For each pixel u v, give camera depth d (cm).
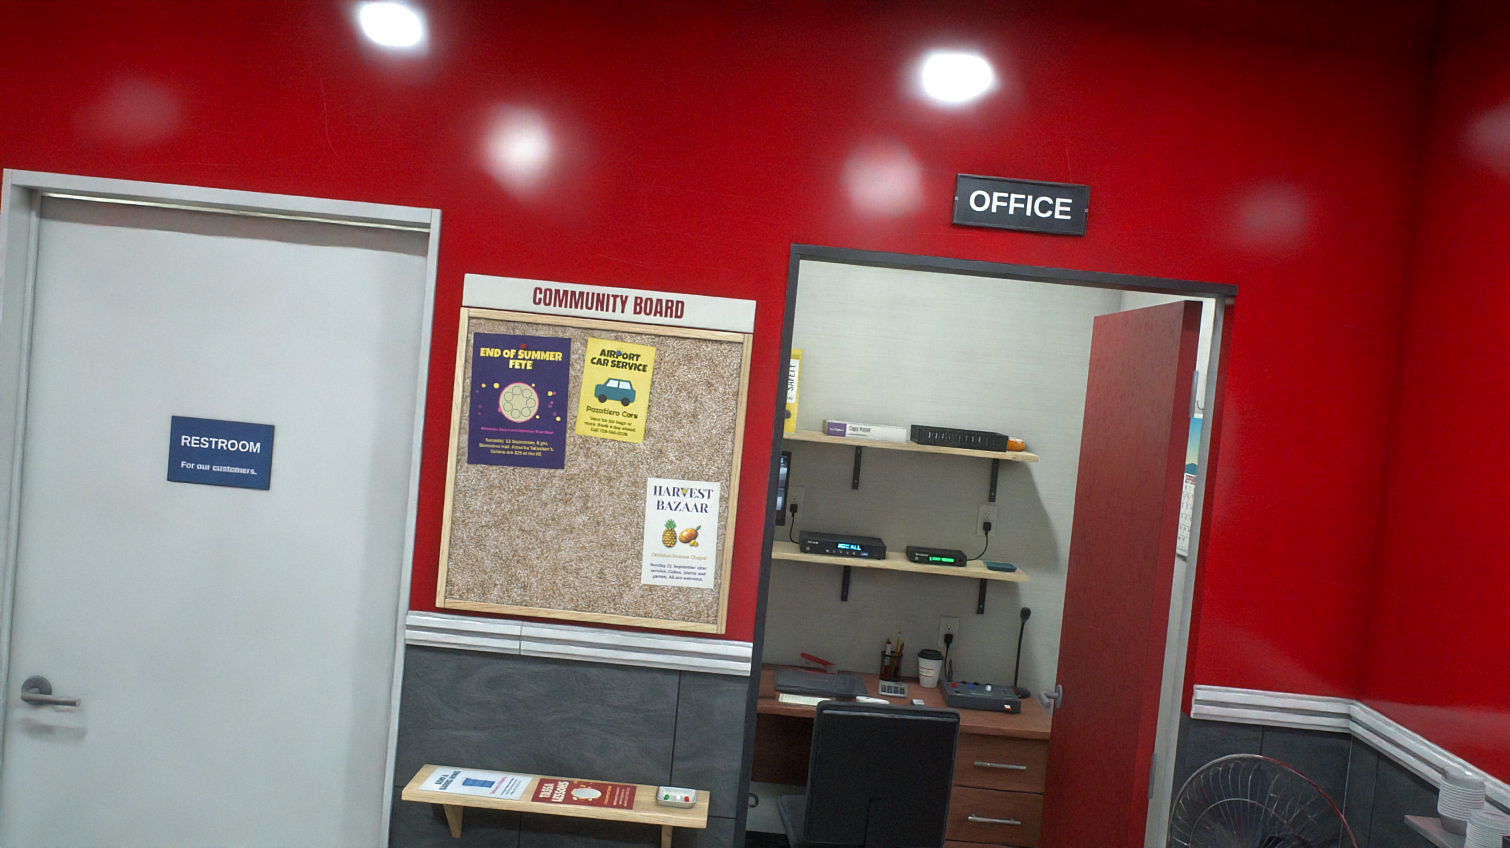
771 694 432.4
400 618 264.9
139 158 262.5
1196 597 268.7
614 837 267.8
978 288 471.7
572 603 264.0
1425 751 233.2
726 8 260.5
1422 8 259.7
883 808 370.5
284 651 275.1
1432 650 238.4
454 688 266.7
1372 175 261.2
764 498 264.6
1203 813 247.0
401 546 274.0
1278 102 260.6
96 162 262.6
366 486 273.5
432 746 267.3
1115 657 302.7
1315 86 260.5
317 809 276.5
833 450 474.5
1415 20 259.8
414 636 264.5
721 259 262.6
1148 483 288.6
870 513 475.4
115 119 262.2
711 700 266.5
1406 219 261.5
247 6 261.1
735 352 261.6
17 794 276.7
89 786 276.5
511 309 262.2
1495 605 219.9
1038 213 261.0
